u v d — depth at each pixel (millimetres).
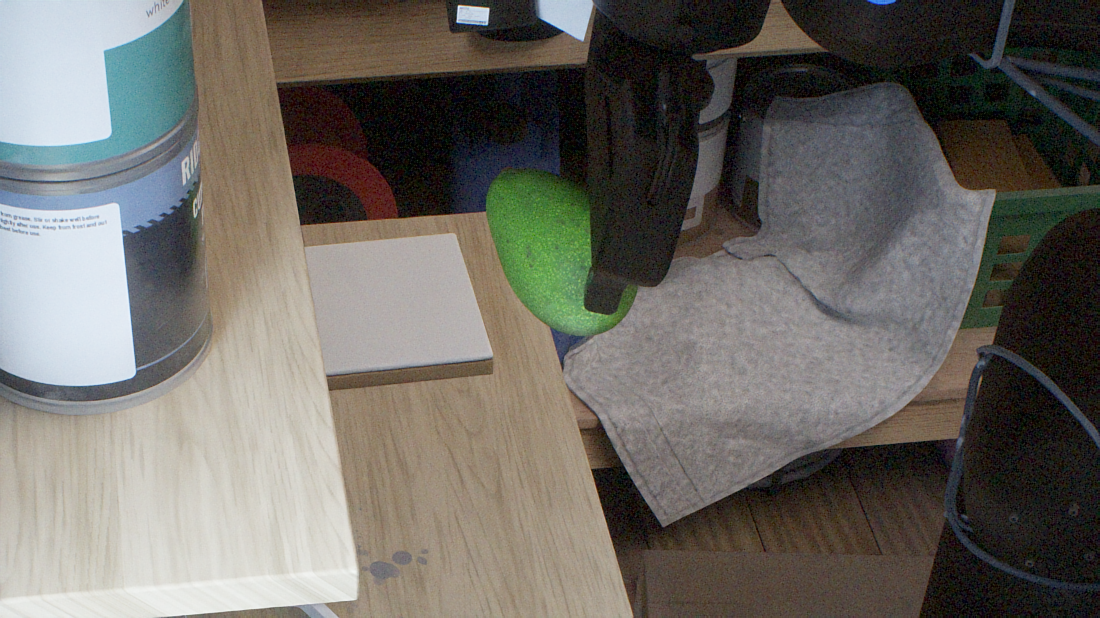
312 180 2347
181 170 858
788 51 2120
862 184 2555
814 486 2708
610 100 1091
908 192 2458
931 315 2448
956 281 2416
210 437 901
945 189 2386
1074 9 880
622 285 1089
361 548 1342
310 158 2334
